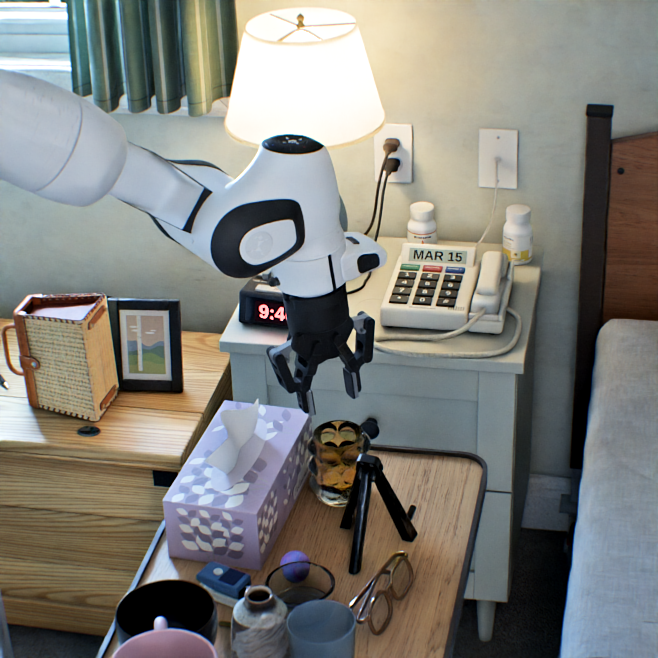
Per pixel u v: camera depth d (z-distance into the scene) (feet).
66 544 8.965
